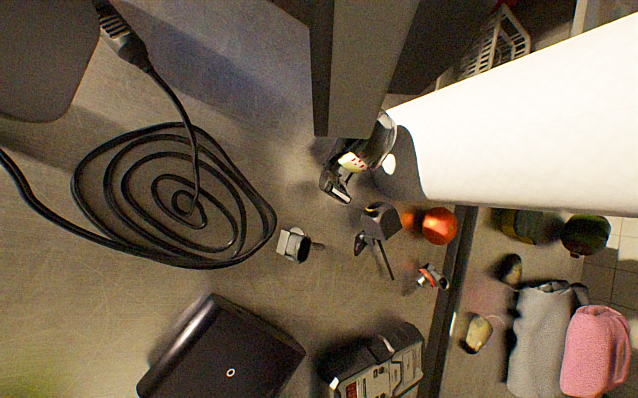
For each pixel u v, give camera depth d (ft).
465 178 0.645
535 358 1.534
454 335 1.313
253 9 0.717
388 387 0.934
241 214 0.722
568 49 0.472
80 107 0.546
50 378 0.545
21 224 0.511
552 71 0.472
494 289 1.497
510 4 5.036
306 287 0.852
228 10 0.684
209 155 0.671
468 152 0.606
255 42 0.725
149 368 0.593
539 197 0.541
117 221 0.588
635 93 0.371
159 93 0.616
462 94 0.642
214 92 0.678
